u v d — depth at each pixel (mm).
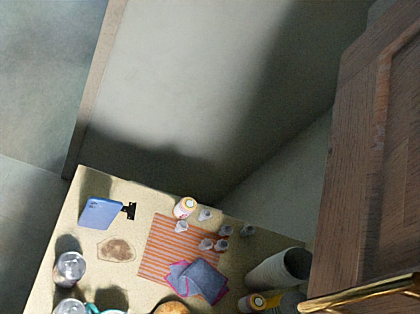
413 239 360
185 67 1248
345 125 513
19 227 2004
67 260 913
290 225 1178
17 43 2374
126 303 977
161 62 1263
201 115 1399
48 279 990
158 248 1024
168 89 1349
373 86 486
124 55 1289
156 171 1781
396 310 346
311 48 1059
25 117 2211
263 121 1327
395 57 479
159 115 1470
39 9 2464
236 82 1231
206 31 1120
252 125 1358
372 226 415
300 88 1173
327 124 1178
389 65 482
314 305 381
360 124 484
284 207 1246
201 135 1485
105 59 1315
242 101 1286
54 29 2417
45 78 2300
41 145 2158
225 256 1024
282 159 1371
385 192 417
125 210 1052
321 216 494
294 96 1203
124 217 1049
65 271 905
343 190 471
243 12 1038
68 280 908
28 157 2132
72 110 2236
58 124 2204
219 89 1276
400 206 385
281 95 1216
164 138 1571
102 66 1345
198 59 1207
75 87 2287
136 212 1055
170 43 1193
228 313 978
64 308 878
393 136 433
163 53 1232
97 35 2414
